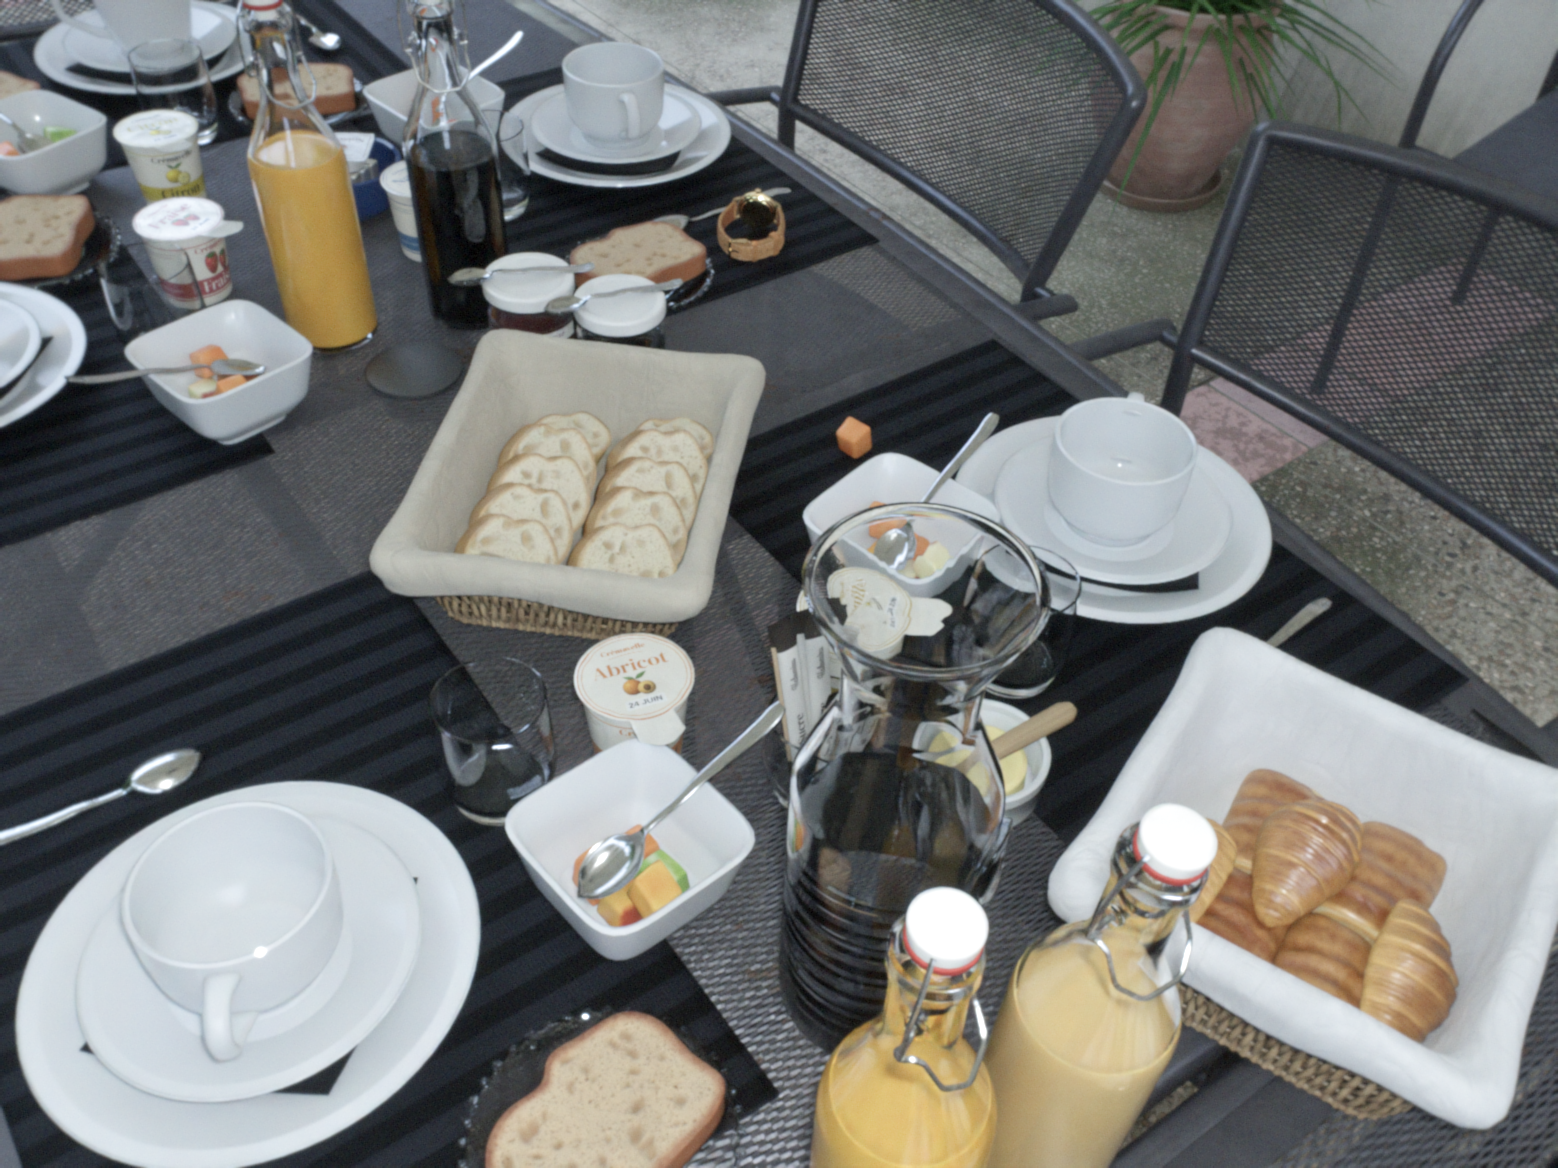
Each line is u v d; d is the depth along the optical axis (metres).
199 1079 0.665
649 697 0.794
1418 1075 0.625
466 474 0.961
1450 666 0.925
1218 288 1.342
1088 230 2.771
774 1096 0.699
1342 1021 0.640
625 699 0.792
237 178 1.319
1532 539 1.215
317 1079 0.680
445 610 0.925
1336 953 0.728
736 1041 0.718
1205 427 2.333
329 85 1.386
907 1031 0.465
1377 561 2.111
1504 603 2.056
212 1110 0.674
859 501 0.963
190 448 1.036
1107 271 2.666
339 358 1.125
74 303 1.161
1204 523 0.978
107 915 0.724
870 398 1.110
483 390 0.991
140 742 0.842
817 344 1.164
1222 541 0.958
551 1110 0.657
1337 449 2.301
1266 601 0.962
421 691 0.878
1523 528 1.222
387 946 0.721
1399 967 0.693
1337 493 2.221
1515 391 1.223
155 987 0.709
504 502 0.932
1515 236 1.205
